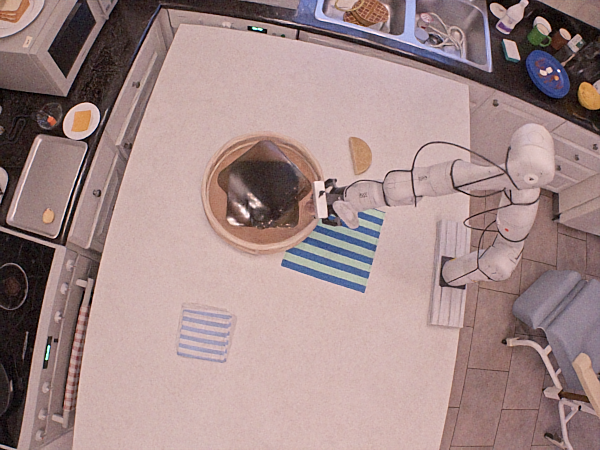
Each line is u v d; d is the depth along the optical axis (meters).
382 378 1.199
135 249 1.210
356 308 1.245
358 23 1.702
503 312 2.236
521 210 0.757
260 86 1.397
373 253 1.293
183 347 1.142
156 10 1.434
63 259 1.182
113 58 1.354
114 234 1.212
